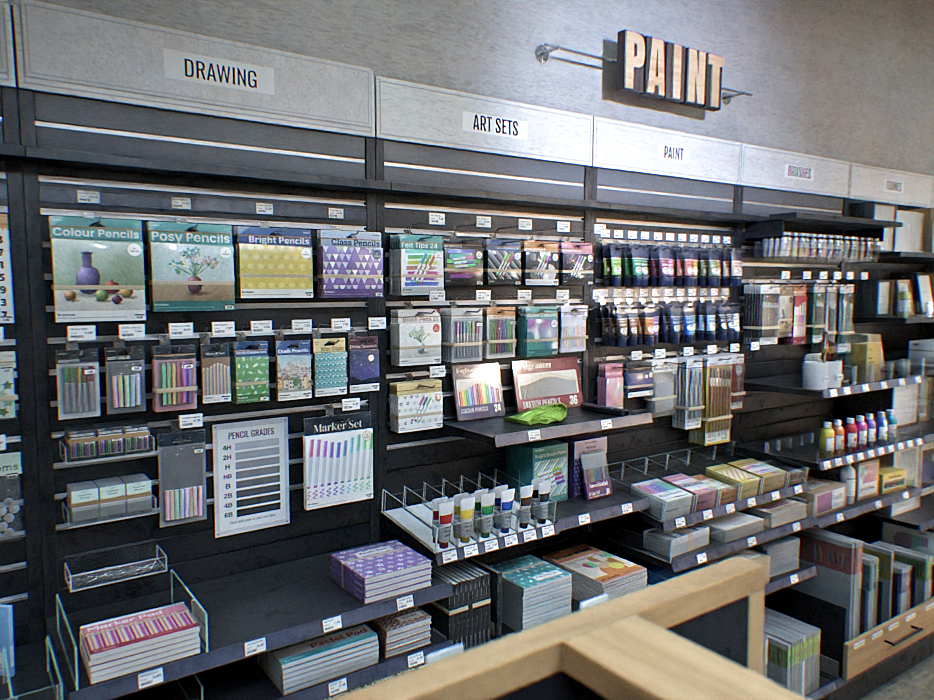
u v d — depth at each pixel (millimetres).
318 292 2019
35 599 1747
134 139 1801
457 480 2458
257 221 1989
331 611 1788
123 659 1505
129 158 1706
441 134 2296
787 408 3553
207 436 1953
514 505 2389
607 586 2336
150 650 1534
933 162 4370
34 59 1661
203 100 1874
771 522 2856
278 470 2070
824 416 3752
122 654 1505
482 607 2105
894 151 4099
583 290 2709
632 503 2488
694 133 3118
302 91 2022
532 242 2485
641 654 804
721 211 3151
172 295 1780
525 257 2464
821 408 3730
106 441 1726
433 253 2222
